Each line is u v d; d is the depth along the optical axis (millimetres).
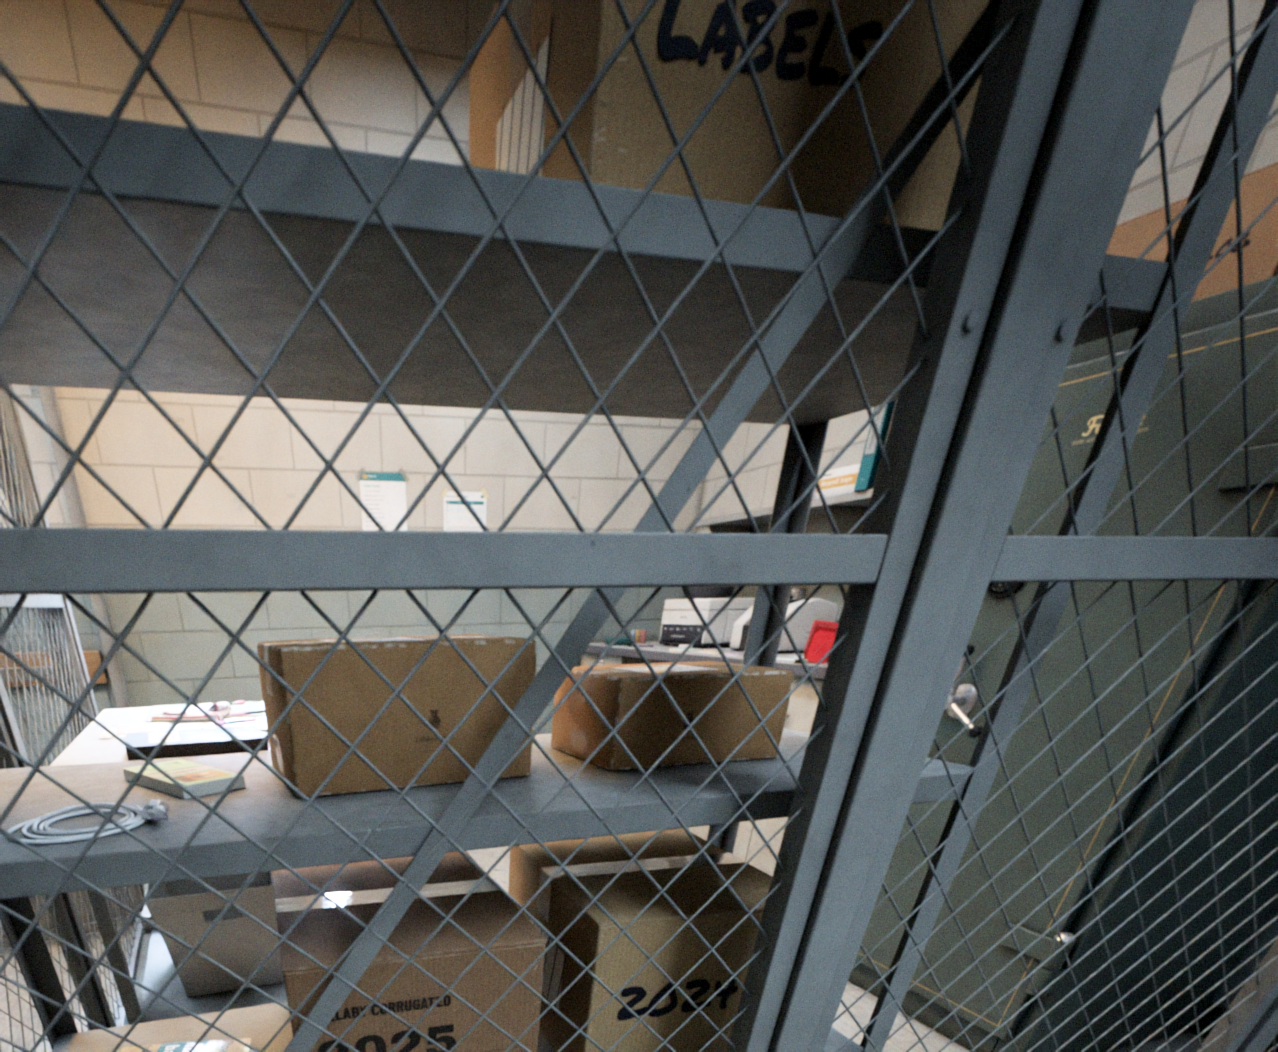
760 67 491
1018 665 723
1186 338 1282
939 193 557
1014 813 1701
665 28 469
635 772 812
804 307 508
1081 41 408
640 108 486
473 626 3558
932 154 543
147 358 644
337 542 437
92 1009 1666
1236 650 1309
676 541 493
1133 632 1426
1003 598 1645
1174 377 1306
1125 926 1648
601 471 3359
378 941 681
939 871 847
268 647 695
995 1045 1878
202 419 2859
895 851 2030
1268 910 1786
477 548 460
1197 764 1427
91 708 2276
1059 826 1613
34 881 566
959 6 503
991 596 1662
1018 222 451
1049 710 1593
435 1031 805
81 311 540
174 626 3200
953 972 1921
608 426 3271
